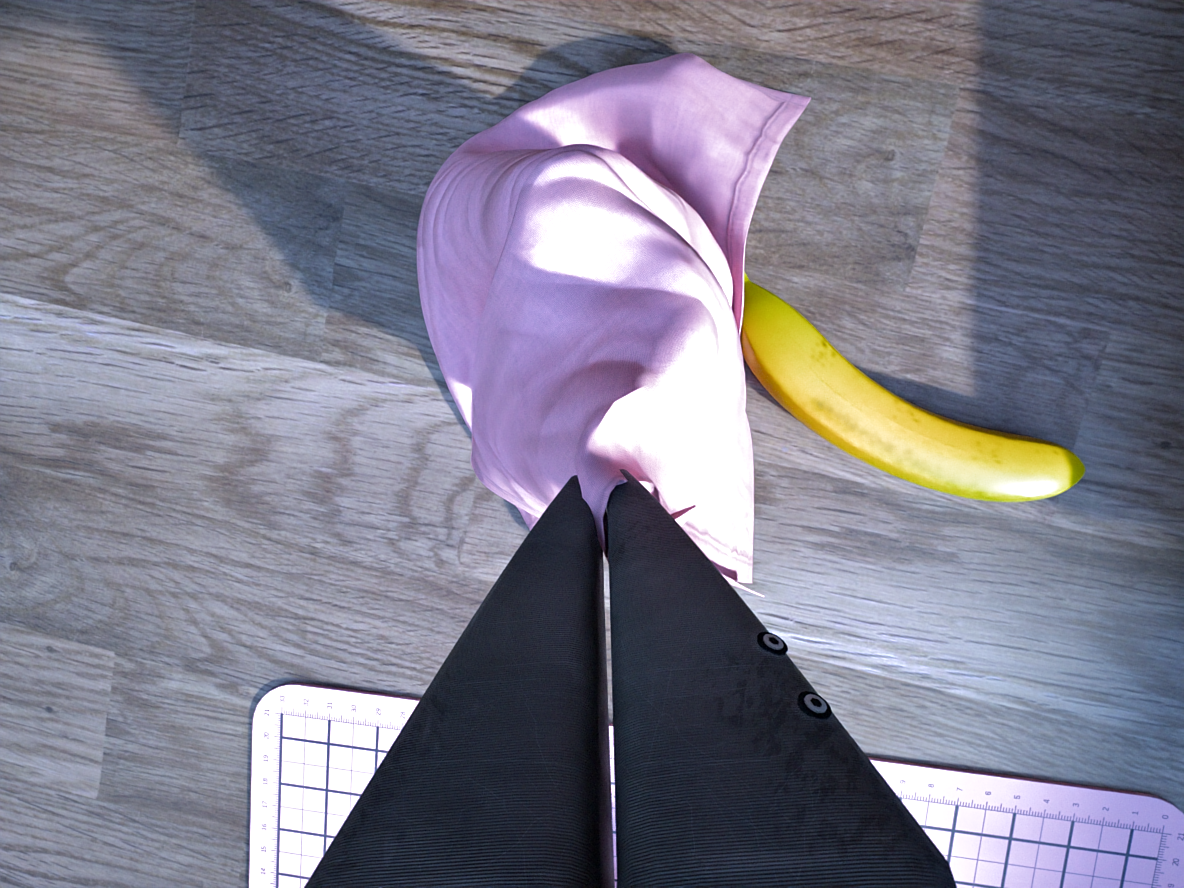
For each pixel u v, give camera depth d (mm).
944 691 349
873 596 347
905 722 353
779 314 311
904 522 341
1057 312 323
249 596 384
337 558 375
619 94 306
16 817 417
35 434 386
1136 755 343
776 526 348
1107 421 326
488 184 231
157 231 365
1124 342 321
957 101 317
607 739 111
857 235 328
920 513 340
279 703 386
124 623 394
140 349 374
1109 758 344
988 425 332
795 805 84
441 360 341
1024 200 319
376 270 355
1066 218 318
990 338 327
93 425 382
